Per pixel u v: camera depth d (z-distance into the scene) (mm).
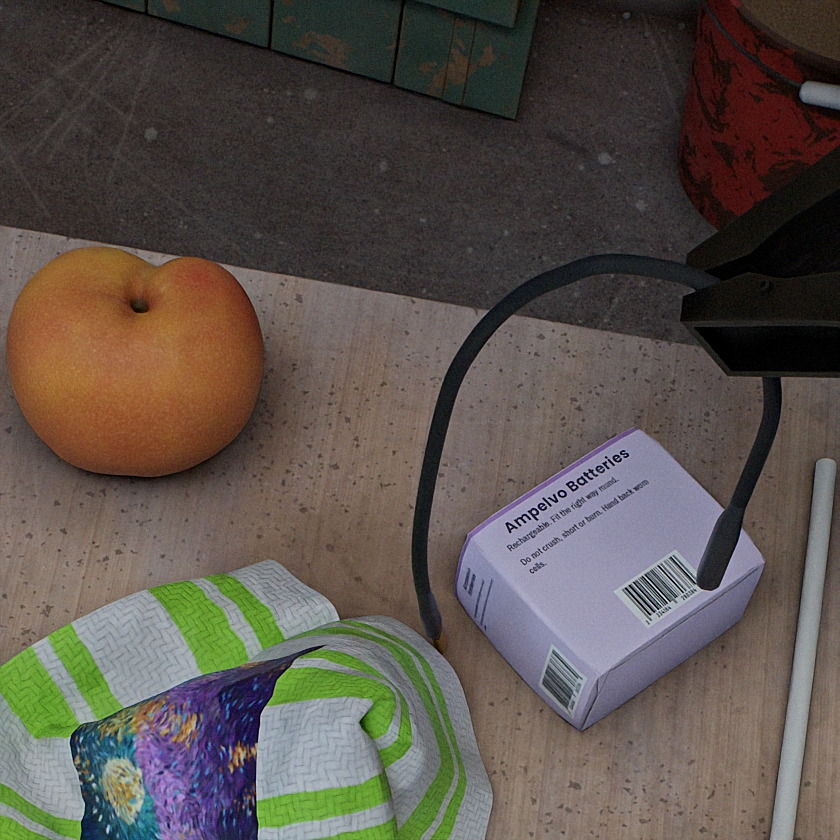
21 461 830
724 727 811
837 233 597
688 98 2011
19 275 869
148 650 769
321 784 678
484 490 846
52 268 787
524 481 850
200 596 781
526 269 2018
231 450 842
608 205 2062
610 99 2122
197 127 2052
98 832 747
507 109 2065
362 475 844
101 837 746
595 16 2170
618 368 880
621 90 2129
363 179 2045
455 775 749
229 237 1998
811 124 1886
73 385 772
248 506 832
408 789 718
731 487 859
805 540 852
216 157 2038
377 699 680
